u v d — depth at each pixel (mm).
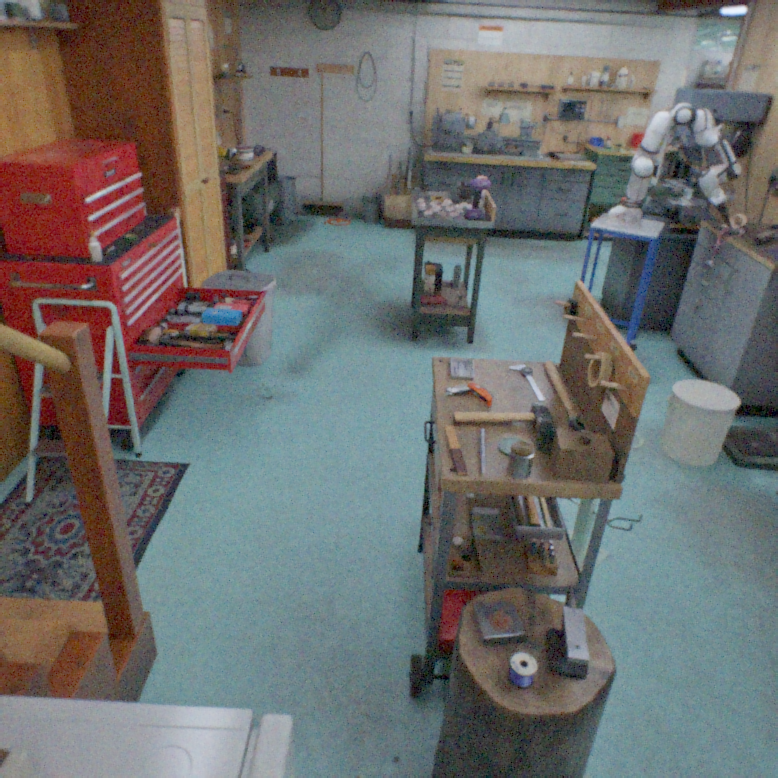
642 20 6286
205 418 3354
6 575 2333
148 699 1938
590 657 1454
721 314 3682
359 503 2802
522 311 4930
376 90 6641
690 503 2915
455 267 4647
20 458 2937
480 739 1420
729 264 3643
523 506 2088
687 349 4079
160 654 2079
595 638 1502
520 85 6504
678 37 6349
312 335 4347
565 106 6483
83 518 1674
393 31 6380
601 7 6241
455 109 6695
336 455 3115
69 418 1526
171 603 2265
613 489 1578
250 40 6446
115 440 3136
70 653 1607
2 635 1642
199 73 3610
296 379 3781
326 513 2733
